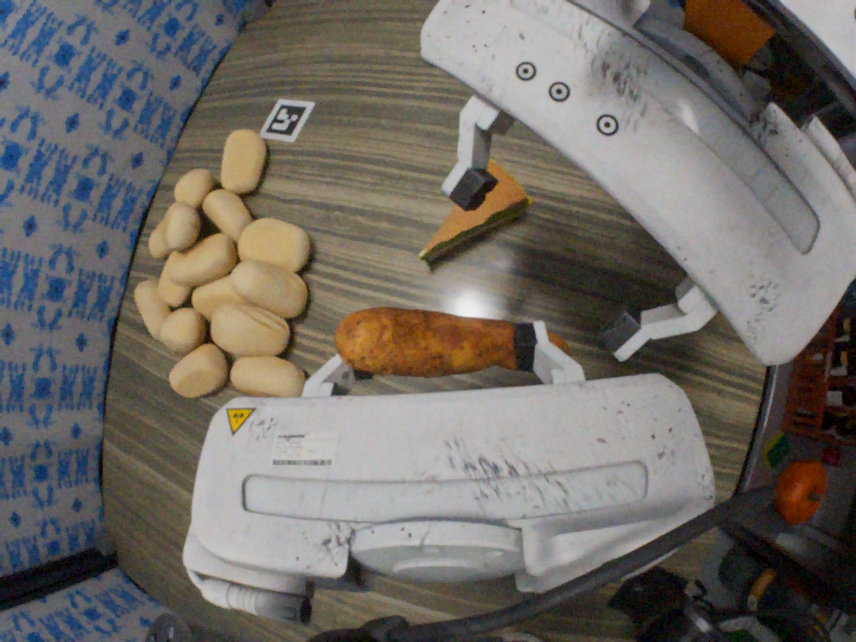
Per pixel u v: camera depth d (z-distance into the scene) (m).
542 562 0.094
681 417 0.121
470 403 0.144
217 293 0.423
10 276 0.289
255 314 0.410
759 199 0.095
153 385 0.495
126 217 0.499
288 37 0.526
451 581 0.121
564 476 0.119
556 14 0.107
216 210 0.433
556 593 0.068
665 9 0.386
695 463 0.104
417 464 0.127
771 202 0.092
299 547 0.107
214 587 0.104
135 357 0.507
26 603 0.226
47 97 0.252
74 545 0.411
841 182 0.078
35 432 0.355
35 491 0.347
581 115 0.117
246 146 0.456
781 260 0.094
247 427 0.145
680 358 0.390
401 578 0.130
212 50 0.522
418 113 0.467
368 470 0.127
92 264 0.448
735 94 0.079
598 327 0.409
